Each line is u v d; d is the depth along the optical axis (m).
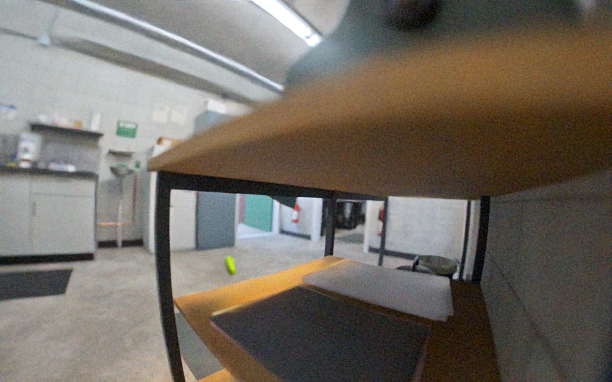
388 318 0.428
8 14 0.806
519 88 0.051
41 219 1.113
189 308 0.423
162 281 0.434
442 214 2.425
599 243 0.105
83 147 1.699
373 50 0.173
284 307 0.474
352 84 0.099
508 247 0.421
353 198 1.225
